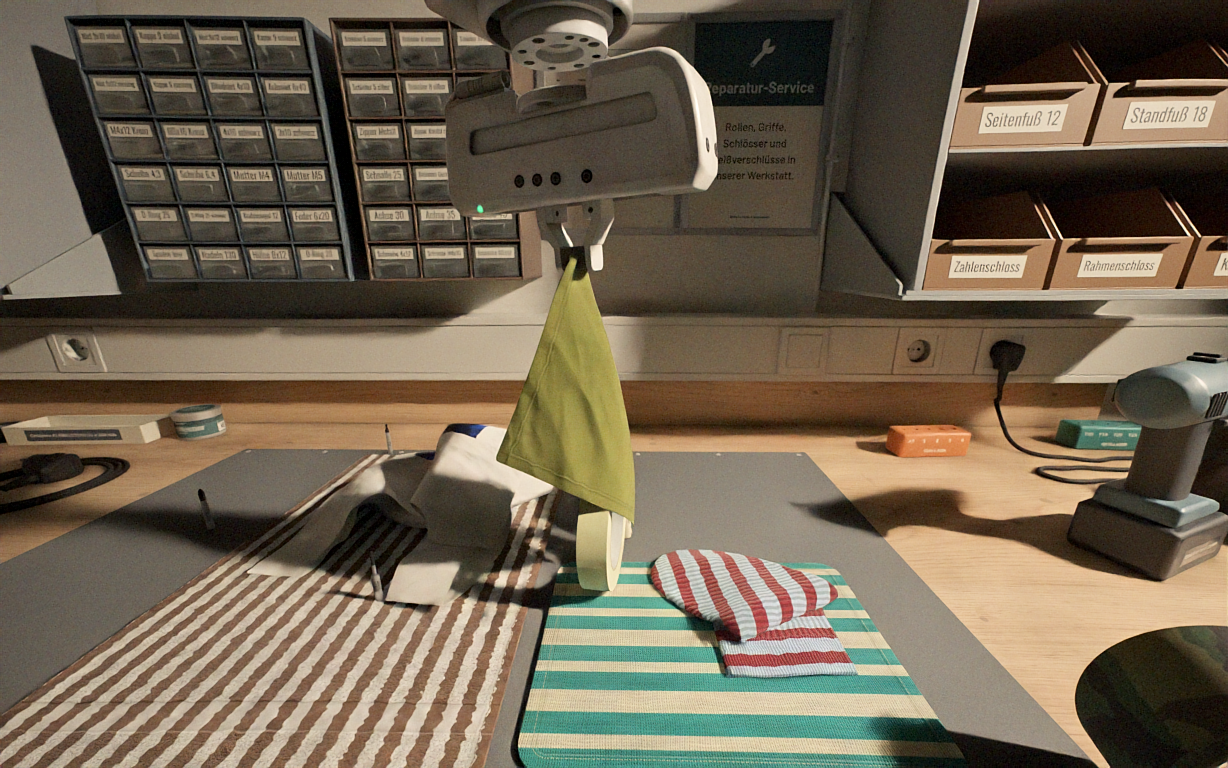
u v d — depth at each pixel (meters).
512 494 0.498
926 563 0.472
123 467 0.692
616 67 0.264
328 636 0.370
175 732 0.298
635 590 0.425
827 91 0.725
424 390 0.872
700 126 0.264
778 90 0.730
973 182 0.724
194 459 0.731
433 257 0.677
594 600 0.412
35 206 0.638
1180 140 0.532
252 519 0.549
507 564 0.460
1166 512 0.444
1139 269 0.572
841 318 0.770
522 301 0.841
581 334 0.352
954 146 0.537
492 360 0.803
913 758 0.280
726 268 0.817
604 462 0.368
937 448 0.728
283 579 0.438
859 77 0.726
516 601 0.410
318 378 0.819
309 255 0.679
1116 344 0.774
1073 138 0.532
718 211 0.785
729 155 0.759
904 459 0.725
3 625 0.394
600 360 0.360
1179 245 0.564
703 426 0.874
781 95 0.732
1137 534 0.455
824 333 0.768
